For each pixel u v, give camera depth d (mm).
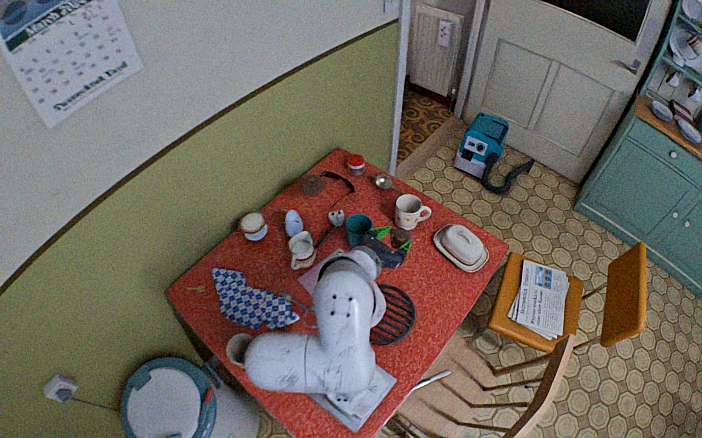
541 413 625
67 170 588
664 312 1523
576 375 1407
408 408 1016
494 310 1192
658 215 1540
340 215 1100
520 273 1270
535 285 1212
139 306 964
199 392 942
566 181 2177
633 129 1392
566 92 1806
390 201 1158
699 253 1400
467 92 2387
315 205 1162
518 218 2002
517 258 1312
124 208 759
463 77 2320
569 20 1481
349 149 1466
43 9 374
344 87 1195
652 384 1291
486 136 2016
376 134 1580
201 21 650
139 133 691
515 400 1379
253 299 959
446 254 1009
